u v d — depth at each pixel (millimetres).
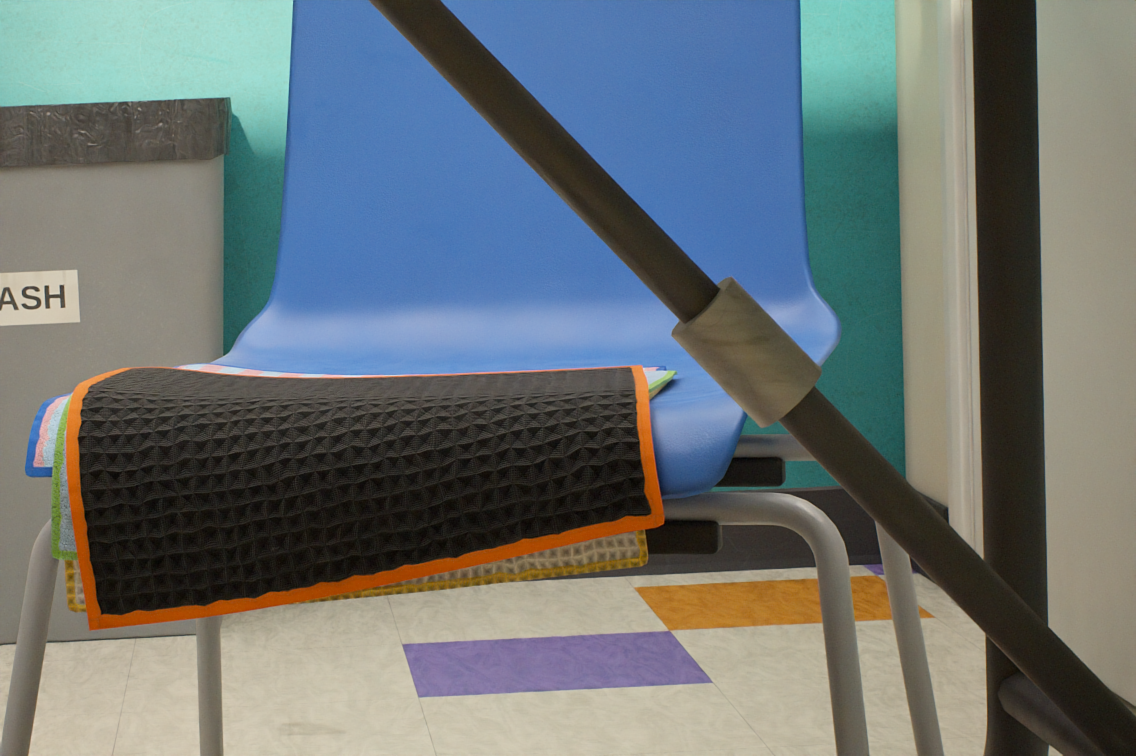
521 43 1775
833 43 3608
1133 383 2687
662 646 3174
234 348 1767
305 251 1785
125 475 1422
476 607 3474
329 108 1797
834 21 3606
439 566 1381
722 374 877
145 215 3291
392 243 1777
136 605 1420
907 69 3553
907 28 3543
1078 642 2907
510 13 1780
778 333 877
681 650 3146
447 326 1756
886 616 3298
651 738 2717
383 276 1775
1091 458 2833
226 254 3603
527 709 2872
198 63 3580
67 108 3262
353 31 1802
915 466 3606
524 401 1397
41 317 3302
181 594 1415
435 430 1392
